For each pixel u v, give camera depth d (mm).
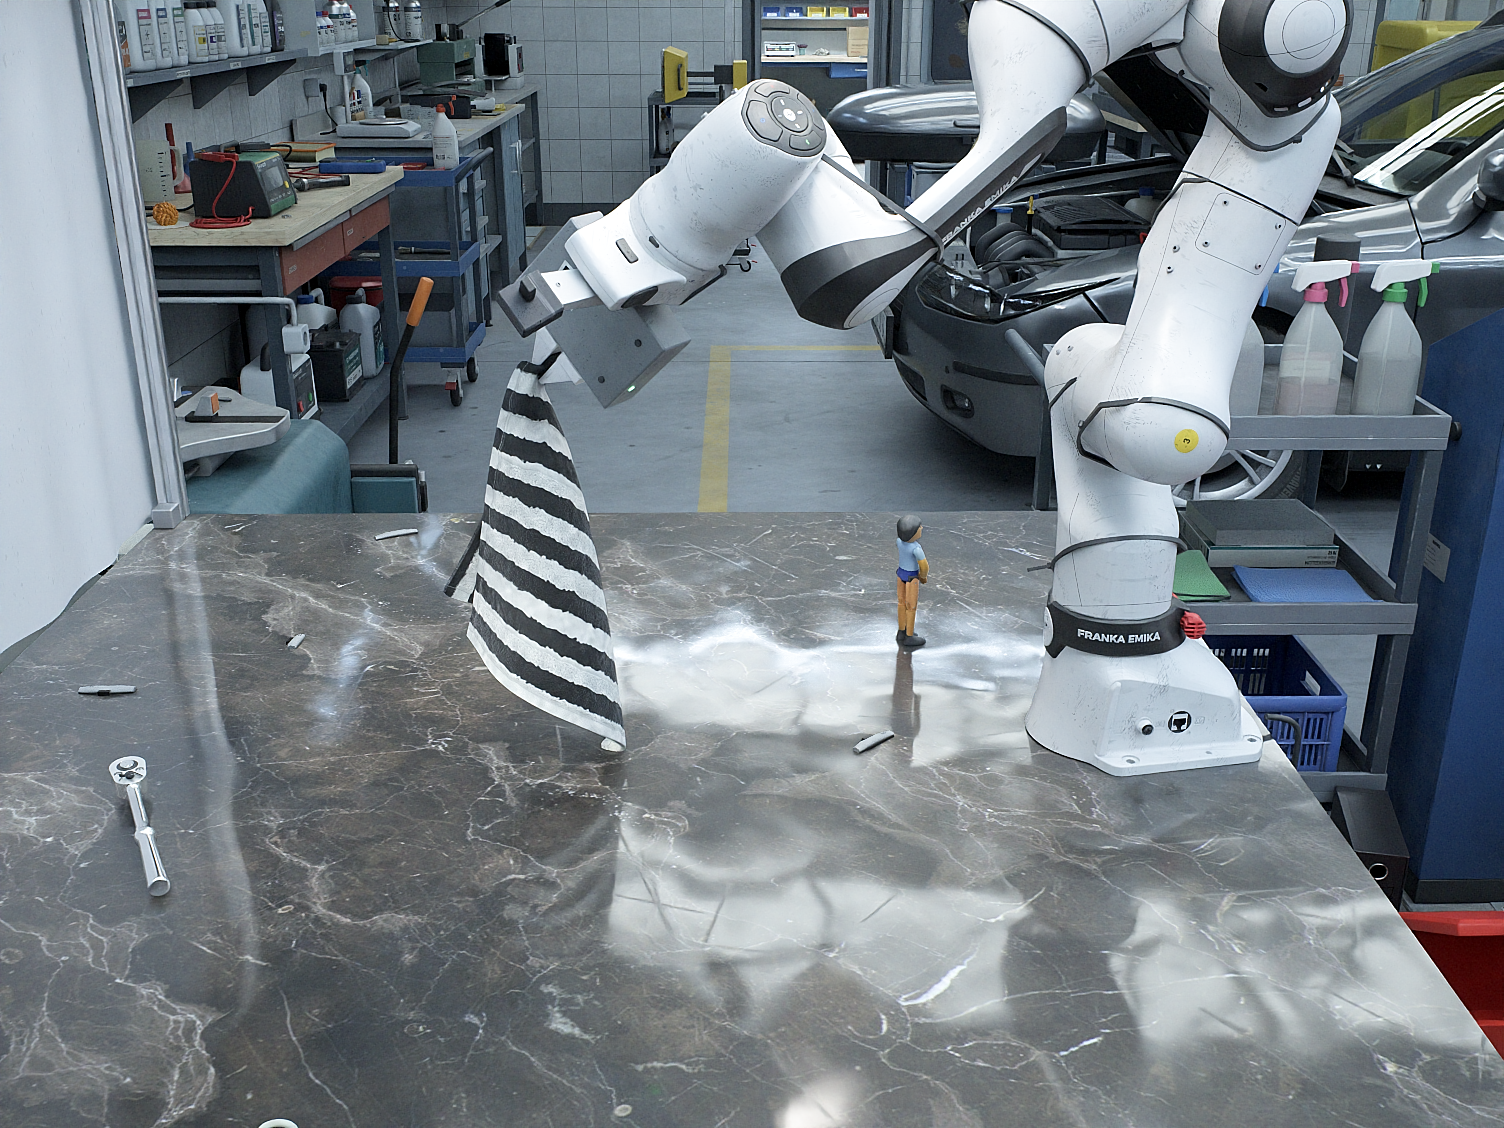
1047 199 5196
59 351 1734
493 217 7384
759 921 1157
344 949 1122
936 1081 990
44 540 1673
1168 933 1145
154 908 1170
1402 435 2336
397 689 1533
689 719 1473
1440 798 2529
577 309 1213
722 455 5057
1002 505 4585
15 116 1635
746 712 1488
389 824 1288
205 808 1312
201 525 1990
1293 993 1077
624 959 1112
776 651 1623
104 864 1228
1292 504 2825
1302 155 1221
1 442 1590
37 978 1088
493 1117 957
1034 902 1183
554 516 1301
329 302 6280
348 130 6060
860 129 7047
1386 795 2535
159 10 4256
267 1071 996
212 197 4002
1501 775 2514
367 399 4919
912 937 1139
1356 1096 978
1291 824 1294
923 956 1117
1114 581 1343
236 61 4763
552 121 9511
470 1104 968
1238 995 1075
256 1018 1047
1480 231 4028
